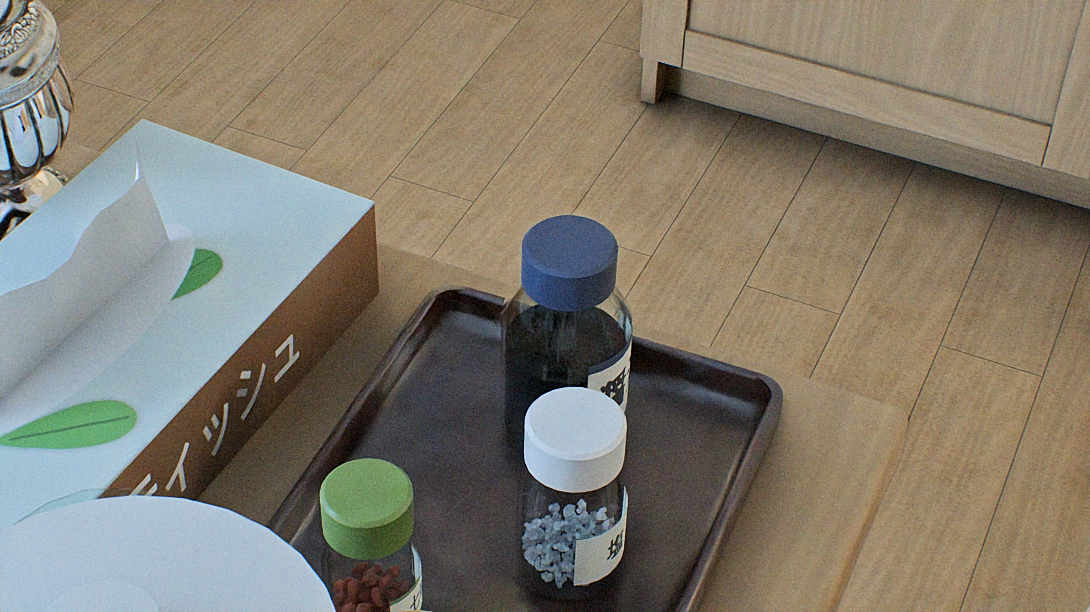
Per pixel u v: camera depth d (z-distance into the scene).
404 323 0.800
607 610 0.678
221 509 0.421
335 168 2.091
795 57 2.046
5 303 0.678
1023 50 1.921
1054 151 1.974
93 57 2.244
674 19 2.078
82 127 2.138
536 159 2.112
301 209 0.772
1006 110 1.975
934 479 1.753
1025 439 1.796
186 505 0.422
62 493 0.651
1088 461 1.775
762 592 0.693
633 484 0.725
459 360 0.776
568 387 0.652
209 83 2.209
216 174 0.789
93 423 0.677
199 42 2.273
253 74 2.225
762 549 0.709
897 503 1.730
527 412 0.645
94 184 0.782
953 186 2.091
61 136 0.781
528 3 2.355
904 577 1.663
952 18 1.933
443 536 0.703
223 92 2.196
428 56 2.261
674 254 1.992
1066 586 1.659
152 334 0.713
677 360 0.760
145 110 2.166
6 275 0.737
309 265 0.746
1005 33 1.917
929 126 2.022
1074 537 1.703
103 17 2.310
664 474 0.730
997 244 2.016
